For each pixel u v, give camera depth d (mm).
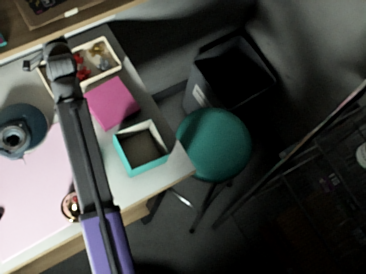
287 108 2404
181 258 2415
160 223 2452
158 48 2118
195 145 1935
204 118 1978
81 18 1184
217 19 2178
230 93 2688
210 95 2278
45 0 1164
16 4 1157
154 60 2201
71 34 1569
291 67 2226
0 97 1575
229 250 2466
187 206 2502
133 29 1865
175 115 2648
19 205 1479
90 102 1593
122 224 1195
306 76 2162
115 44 1700
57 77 1277
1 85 1588
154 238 2424
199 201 2520
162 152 1581
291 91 2311
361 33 1775
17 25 1151
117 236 1186
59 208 1495
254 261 2468
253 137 2682
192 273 2401
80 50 1665
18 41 1139
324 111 2164
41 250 1449
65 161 1543
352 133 1888
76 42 1679
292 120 2414
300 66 2167
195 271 2406
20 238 1450
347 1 1764
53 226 1476
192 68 2296
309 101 2225
